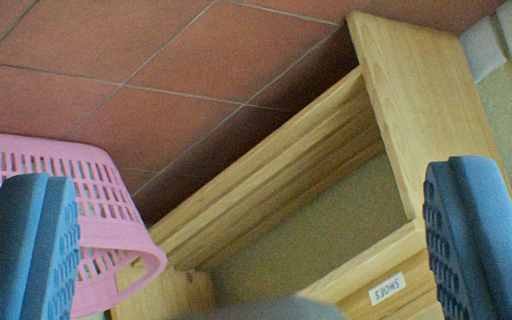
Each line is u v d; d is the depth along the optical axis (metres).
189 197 2.817
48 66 2.418
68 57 2.407
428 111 2.494
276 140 2.636
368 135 2.719
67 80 2.479
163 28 2.397
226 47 2.511
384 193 2.830
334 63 2.670
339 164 2.837
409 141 2.413
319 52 2.615
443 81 2.572
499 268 0.188
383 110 2.409
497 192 0.207
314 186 2.890
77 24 2.317
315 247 2.974
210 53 2.517
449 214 0.202
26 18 2.262
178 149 2.848
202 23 2.413
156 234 2.915
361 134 2.710
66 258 0.209
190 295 3.131
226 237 3.028
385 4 2.510
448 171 0.213
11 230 0.202
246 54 2.553
